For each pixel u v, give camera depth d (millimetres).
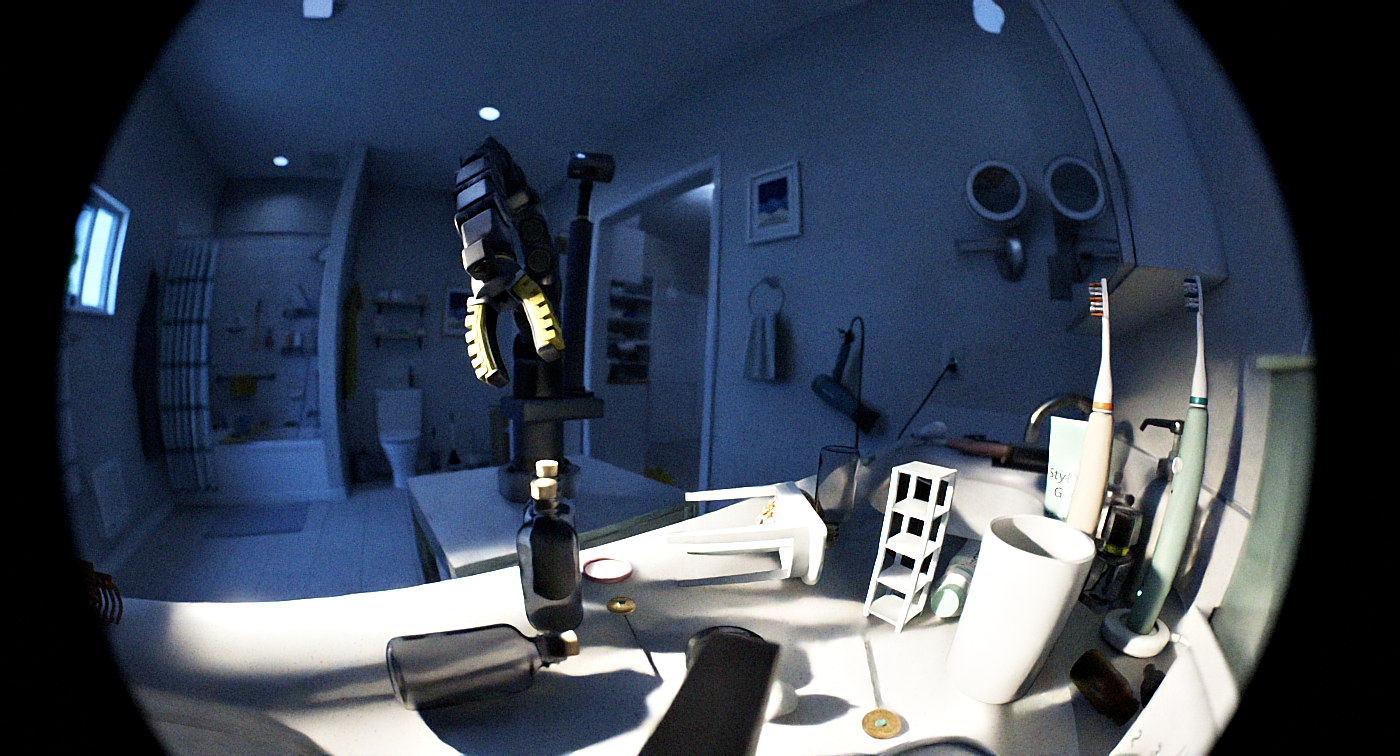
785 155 1358
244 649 86
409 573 1441
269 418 2003
